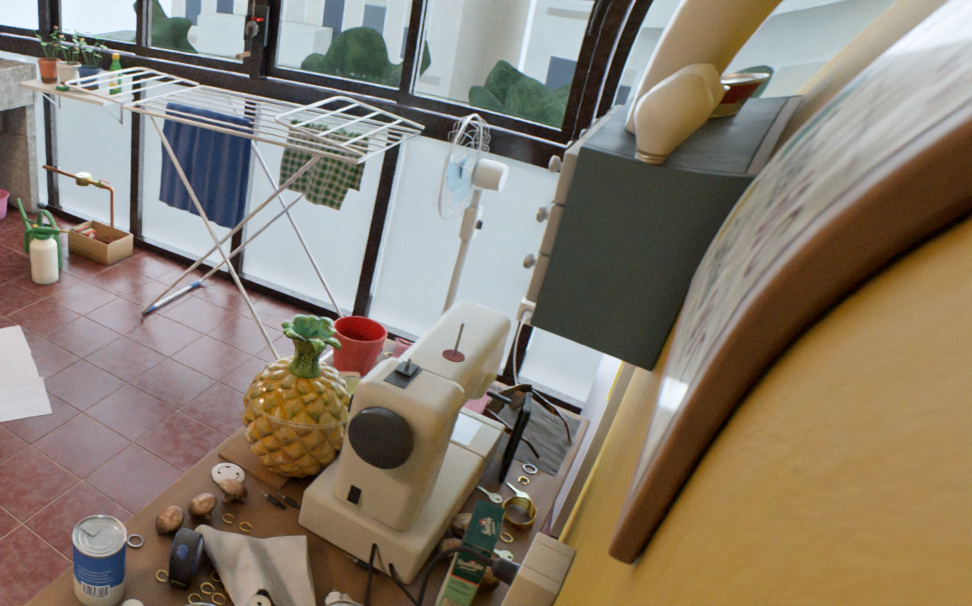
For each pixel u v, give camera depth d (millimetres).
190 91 3050
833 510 146
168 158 2903
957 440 135
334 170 2582
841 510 144
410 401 916
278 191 2461
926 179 201
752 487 184
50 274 3454
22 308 3269
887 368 167
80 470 2331
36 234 3382
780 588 146
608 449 1120
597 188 747
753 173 666
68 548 2049
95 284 3484
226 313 3249
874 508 137
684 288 720
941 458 134
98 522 976
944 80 251
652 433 319
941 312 170
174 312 3252
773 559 154
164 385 2752
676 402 276
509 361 2726
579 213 773
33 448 2425
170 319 3199
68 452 2407
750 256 279
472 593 882
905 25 717
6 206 4204
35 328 3112
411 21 2497
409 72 2582
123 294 3397
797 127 704
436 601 953
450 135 2550
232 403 2658
